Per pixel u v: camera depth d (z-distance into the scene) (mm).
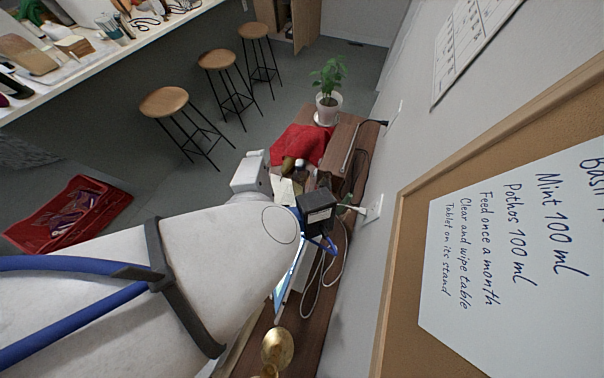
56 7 883
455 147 184
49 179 1507
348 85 2223
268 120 1895
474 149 135
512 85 140
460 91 215
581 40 103
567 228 72
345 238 509
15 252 1221
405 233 200
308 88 2184
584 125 79
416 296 146
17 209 1373
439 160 206
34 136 815
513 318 78
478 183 124
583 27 104
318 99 672
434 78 303
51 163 1588
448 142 201
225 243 82
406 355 133
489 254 99
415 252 169
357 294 309
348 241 505
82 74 728
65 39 740
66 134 905
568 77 89
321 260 477
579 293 63
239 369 373
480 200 117
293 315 420
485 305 91
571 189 75
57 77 693
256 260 89
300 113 769
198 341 55
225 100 1706
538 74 122
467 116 183
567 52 108
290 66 2422
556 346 64
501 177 108
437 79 287
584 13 107
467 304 101
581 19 107
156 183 1458
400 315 157
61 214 1290
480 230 109
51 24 800
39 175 1525
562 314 65
